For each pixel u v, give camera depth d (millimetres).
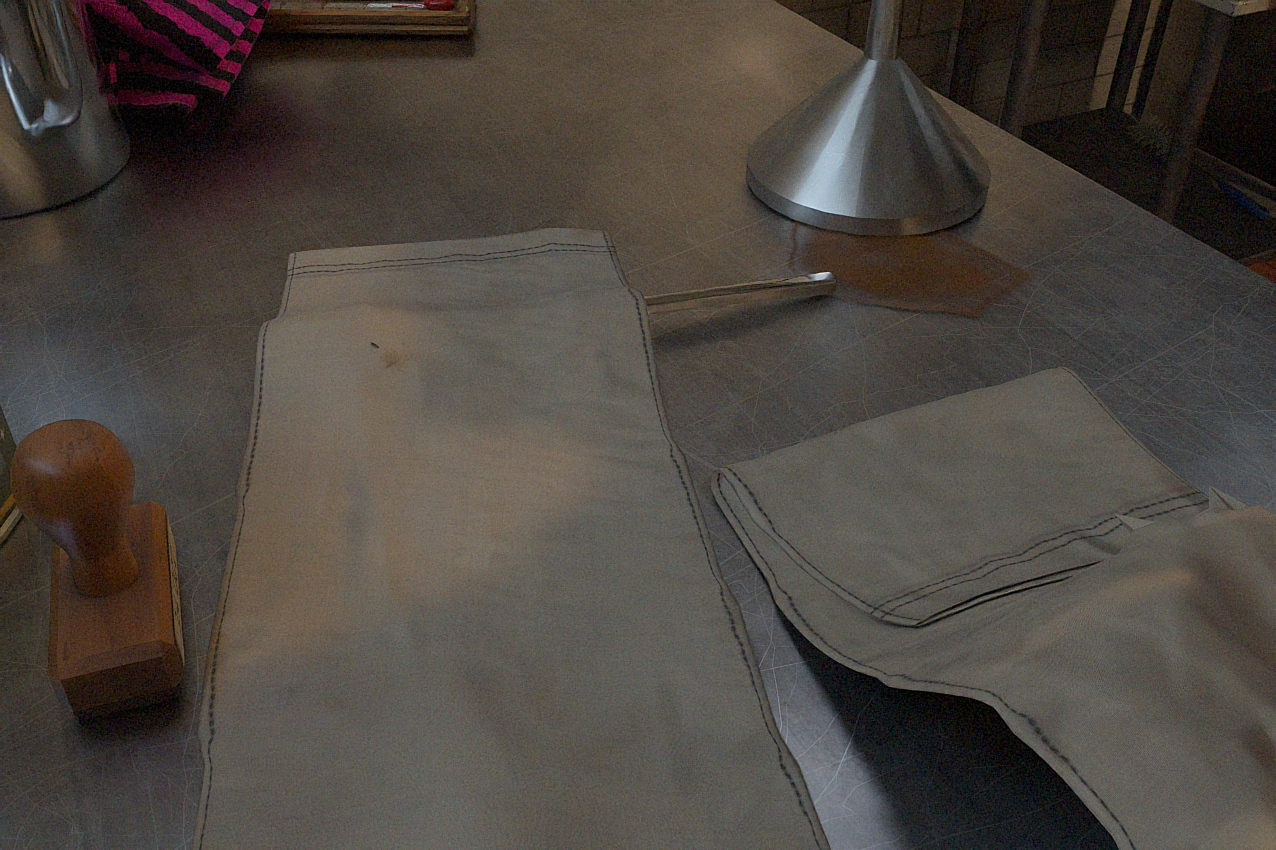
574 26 727
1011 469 397
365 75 664
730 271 503
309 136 602
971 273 502
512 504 385
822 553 364
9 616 348
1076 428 411
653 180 568
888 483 389
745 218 540
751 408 429
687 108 634
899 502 383
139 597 324
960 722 321
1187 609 255
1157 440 417
